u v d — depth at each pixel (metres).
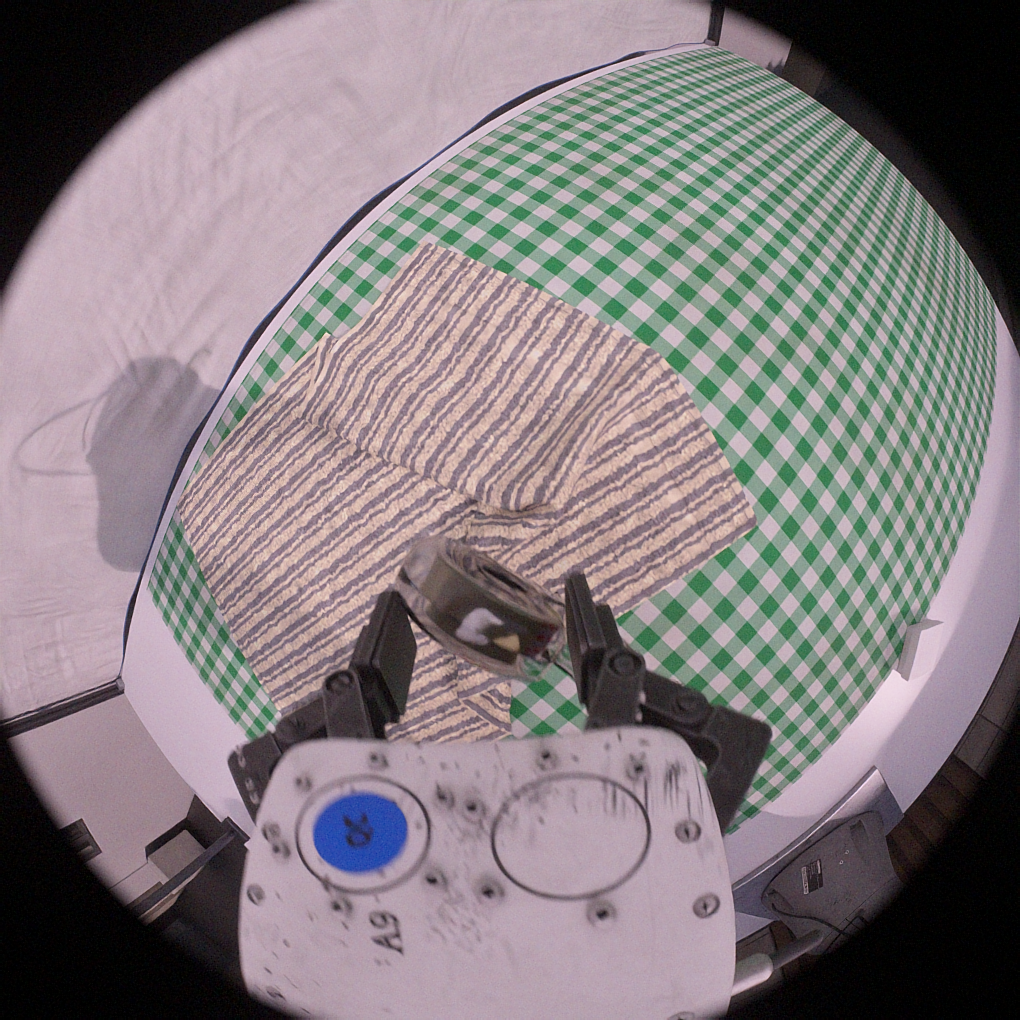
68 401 0.193
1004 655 0.208
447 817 0.060
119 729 0.591
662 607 0.334
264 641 0.395
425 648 0.363
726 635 0.325
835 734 0.300
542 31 0.210
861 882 0.148
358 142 0.271
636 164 0.318
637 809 0.058
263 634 0.394
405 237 0.361
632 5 0.157
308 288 0.381
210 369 0.363
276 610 0.390
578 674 0.122
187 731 0.446
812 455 0.306
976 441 0.245
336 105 0.205
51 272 0.090
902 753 0.273
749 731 0.081
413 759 0.075
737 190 0.301
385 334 0.359
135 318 0.224
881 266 0.268
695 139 0.302
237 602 0.400
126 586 0.423
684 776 0.063
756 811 0.316
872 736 0.289
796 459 0.310
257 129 0.172
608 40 0.246
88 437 0.247
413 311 0.356
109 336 0.203
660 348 0.327
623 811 0.058
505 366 0.345
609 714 0.089
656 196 0.318
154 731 0.472
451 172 0.351
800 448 0.308
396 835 0.055
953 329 0.241
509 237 0.344
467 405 0.344
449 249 0.354
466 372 0.350
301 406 0.364
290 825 0.055
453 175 0.351
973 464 0.250
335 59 0.142
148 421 0.324
